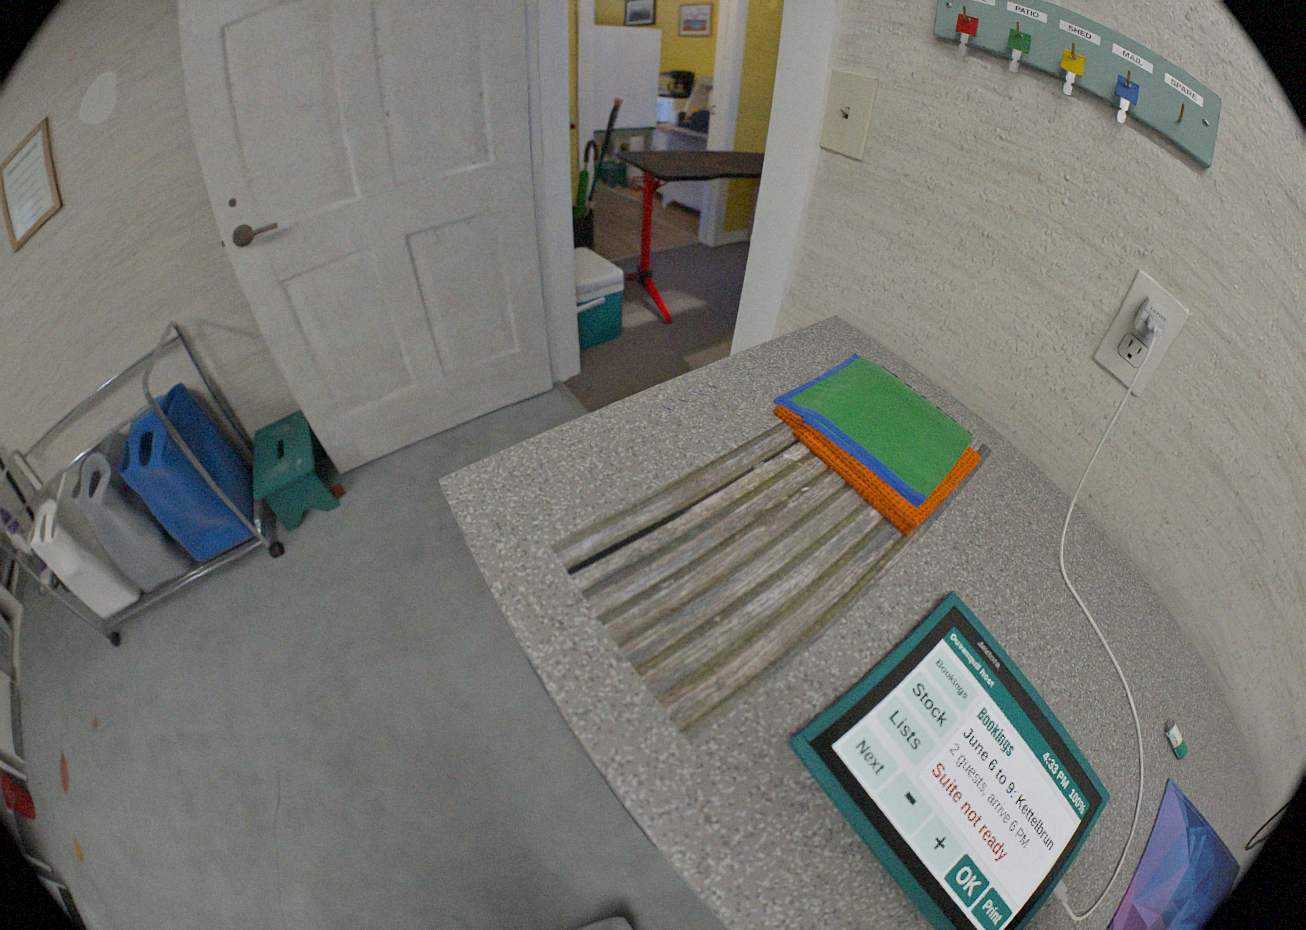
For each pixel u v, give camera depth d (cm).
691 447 39.8
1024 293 35.8
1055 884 11.3
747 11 175.1
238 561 118.5
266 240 84.6
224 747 75.7
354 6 56.0
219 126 56.4
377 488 144.7
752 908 16.2
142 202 60.7
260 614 107.4
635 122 236.9
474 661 108.0
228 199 70.5
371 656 105.1
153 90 41.2
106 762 50.0
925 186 40.0
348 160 85.8
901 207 44.0
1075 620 27.0
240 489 116.1
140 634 89.5
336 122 76.8
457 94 89.1
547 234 138.3
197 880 40.6
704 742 23.5
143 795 51.0
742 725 24.2
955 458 37.8
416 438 157.9
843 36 36.1
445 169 103.2
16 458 50.0
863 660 26.9
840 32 36.0
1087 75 16.3
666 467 38.1
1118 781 15.6
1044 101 22.7
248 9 38.9
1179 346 21.3
